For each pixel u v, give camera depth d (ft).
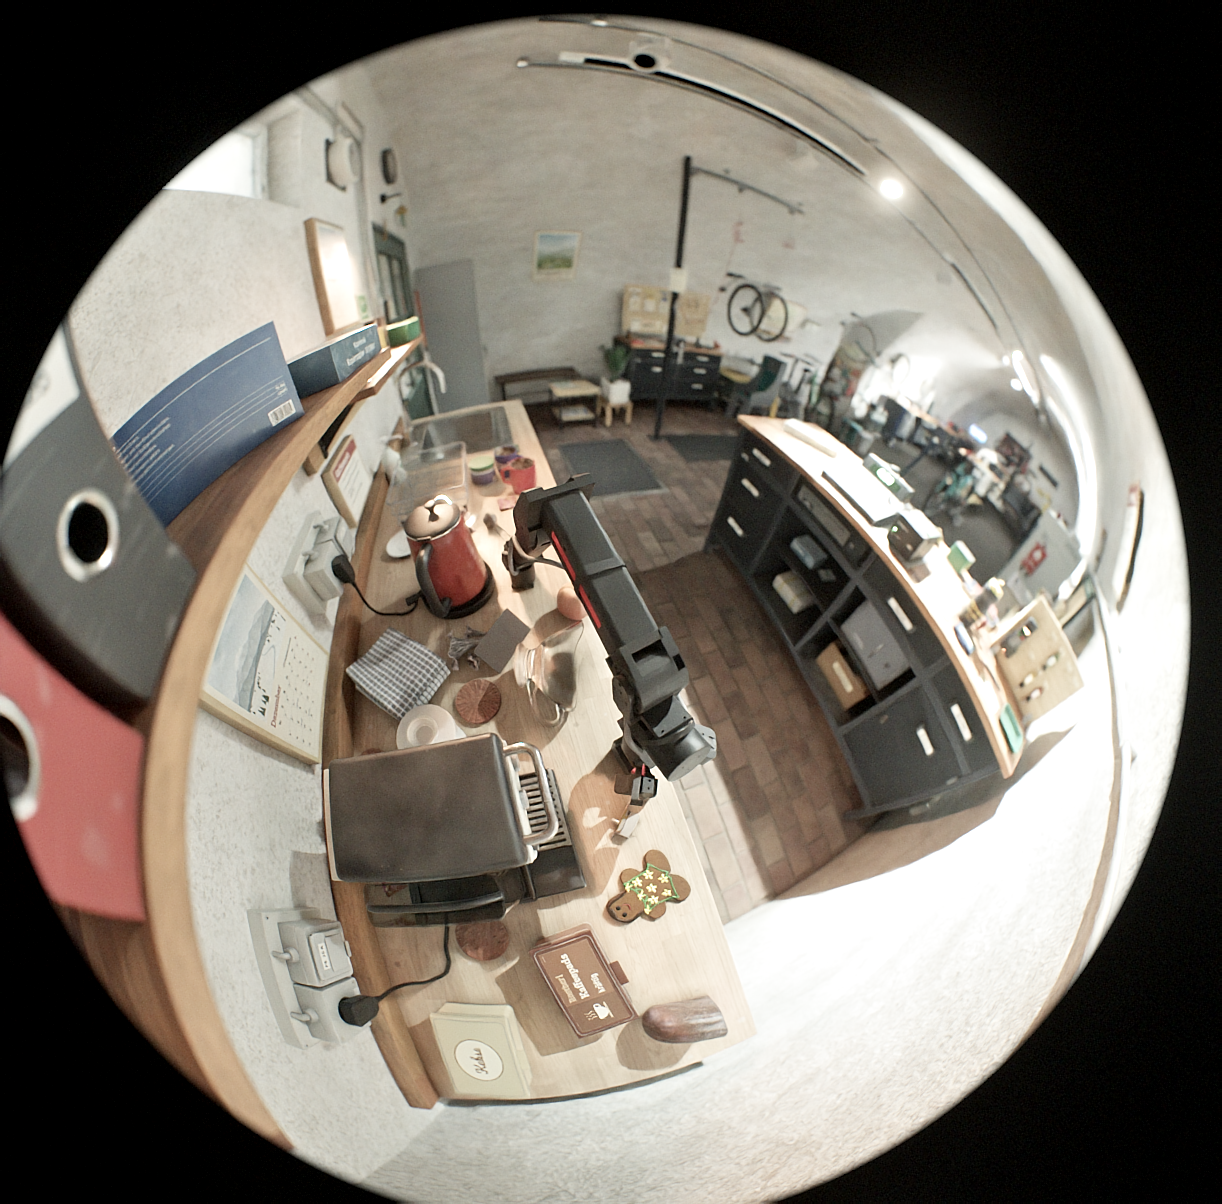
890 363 8.629
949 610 2.431
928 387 12.807
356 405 2.598
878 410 13.793
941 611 2.415
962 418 15.423
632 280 8.242
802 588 5.328
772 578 5.802
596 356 11.131
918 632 2.666
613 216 5.372
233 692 0.940
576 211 5.076
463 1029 0.794
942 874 1.379
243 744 0.992
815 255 5.754
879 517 3.052
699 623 6.082
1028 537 3.915
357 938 1.029
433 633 2.341
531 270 7.258
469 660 2.189
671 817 1.686
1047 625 1.307
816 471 3.729
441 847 0.821
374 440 3.372
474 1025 0.819
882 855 2.698
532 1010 1.019
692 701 5.226
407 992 0.985
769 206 3.970
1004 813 1.234
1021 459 9.600
